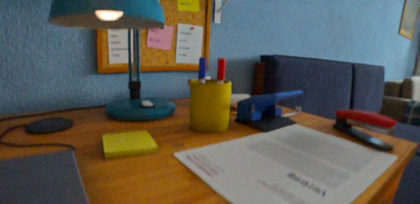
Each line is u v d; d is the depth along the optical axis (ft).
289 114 1.829
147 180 0.820
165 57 2.188
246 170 0.919
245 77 2.896
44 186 0.593
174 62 2.257
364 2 4.583
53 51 1.637
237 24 2.621
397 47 6.959
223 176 0.868
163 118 1.631
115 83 1.999
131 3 0.613
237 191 0.768
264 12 2.824
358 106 4.377
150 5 0.668
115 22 0.942
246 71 2.881
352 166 0.942
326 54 3.974
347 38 4.383
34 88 1.618
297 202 0.699
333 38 4.017
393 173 0.875
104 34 1.813
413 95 5.897
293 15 3.174
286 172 0.903
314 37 3.618
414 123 5.508
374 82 4.893
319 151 1.114
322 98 3.374
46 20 1.550
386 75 6.762
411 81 5.843
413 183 2.399
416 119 5.457
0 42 1.415
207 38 2.391
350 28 4.384
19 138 1.105
